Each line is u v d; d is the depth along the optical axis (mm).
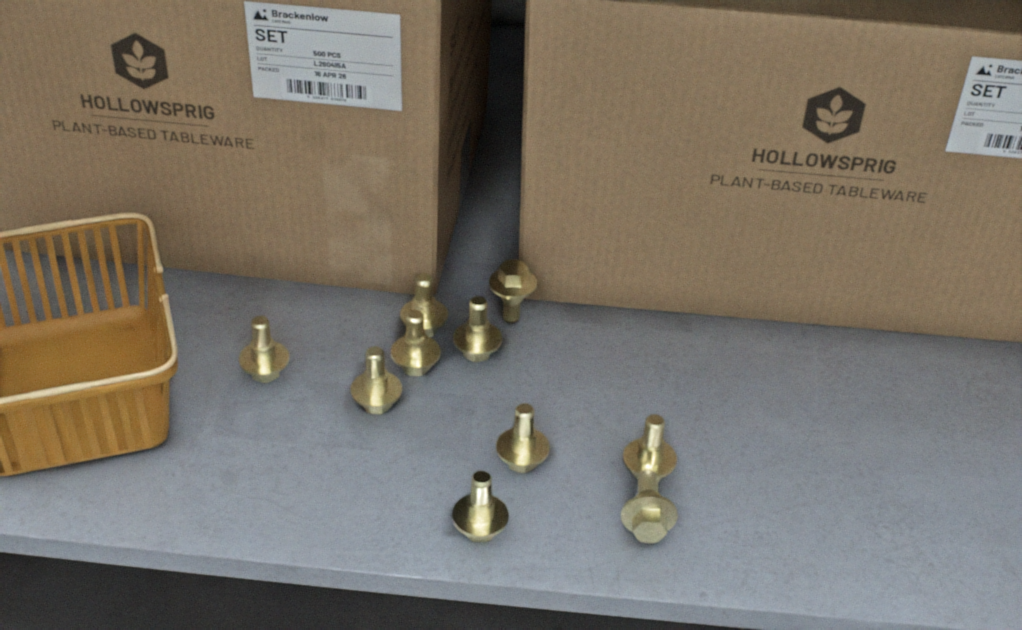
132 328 920
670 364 914
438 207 917
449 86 897
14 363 886
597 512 806
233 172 911
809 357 925
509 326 939
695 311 954
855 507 816
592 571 770
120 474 815
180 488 808
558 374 902
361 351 913
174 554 770
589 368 908
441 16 819
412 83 846
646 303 953
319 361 903
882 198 876
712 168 874
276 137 887
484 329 894
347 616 967
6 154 926
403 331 931
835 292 930
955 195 868
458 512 782
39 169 931
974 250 895
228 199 926
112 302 917
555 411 873
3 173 938
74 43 859
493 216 1043
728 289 938
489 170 1094
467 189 1071
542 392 887
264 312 942
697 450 850
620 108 851
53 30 855
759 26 804
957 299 924
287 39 836
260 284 966
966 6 818
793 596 760
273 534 783
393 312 947
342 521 793
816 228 896
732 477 832
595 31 817
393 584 768
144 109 886
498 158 1108
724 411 879
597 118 857
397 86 848
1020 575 777
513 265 917
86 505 794
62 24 851
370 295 961
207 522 788
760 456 847
